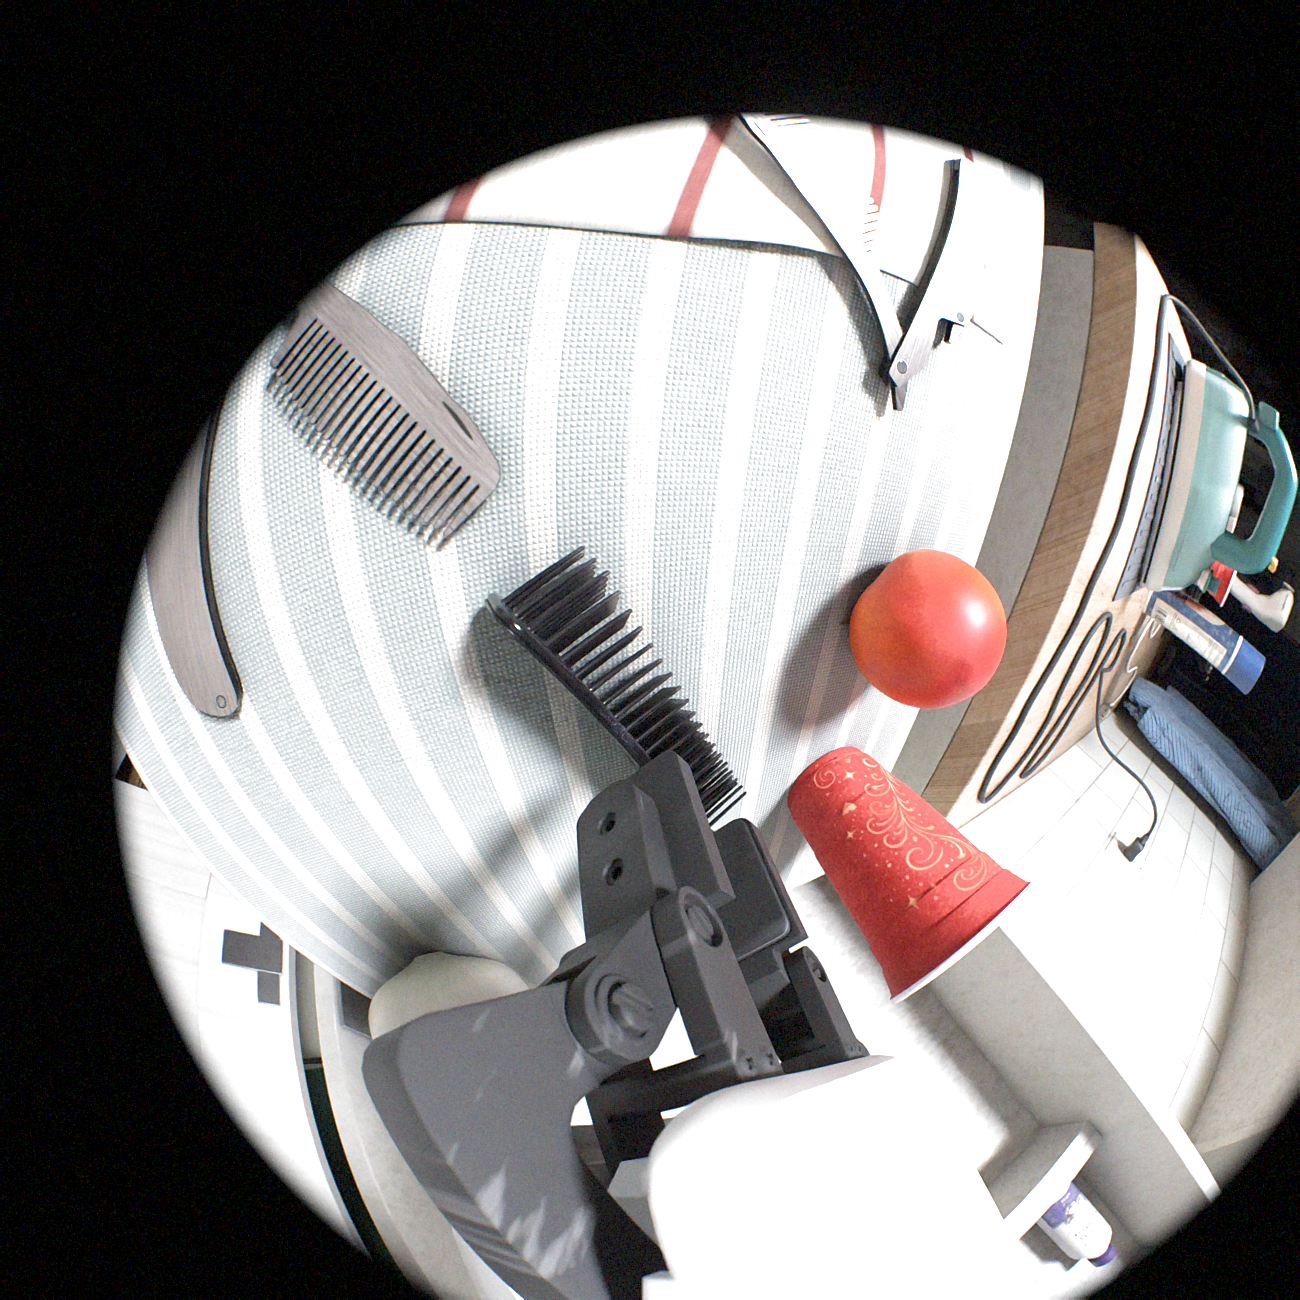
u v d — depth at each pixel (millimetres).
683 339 62
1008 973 230
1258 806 442
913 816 168
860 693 185
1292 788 536
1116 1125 132
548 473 71
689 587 110
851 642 139
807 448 97
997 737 323
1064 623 258
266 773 62
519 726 109
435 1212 72
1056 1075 189
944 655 115
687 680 132
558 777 128
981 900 133
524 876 149
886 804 173
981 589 113
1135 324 80
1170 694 768
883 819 169
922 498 127
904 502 125
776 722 168
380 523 55
